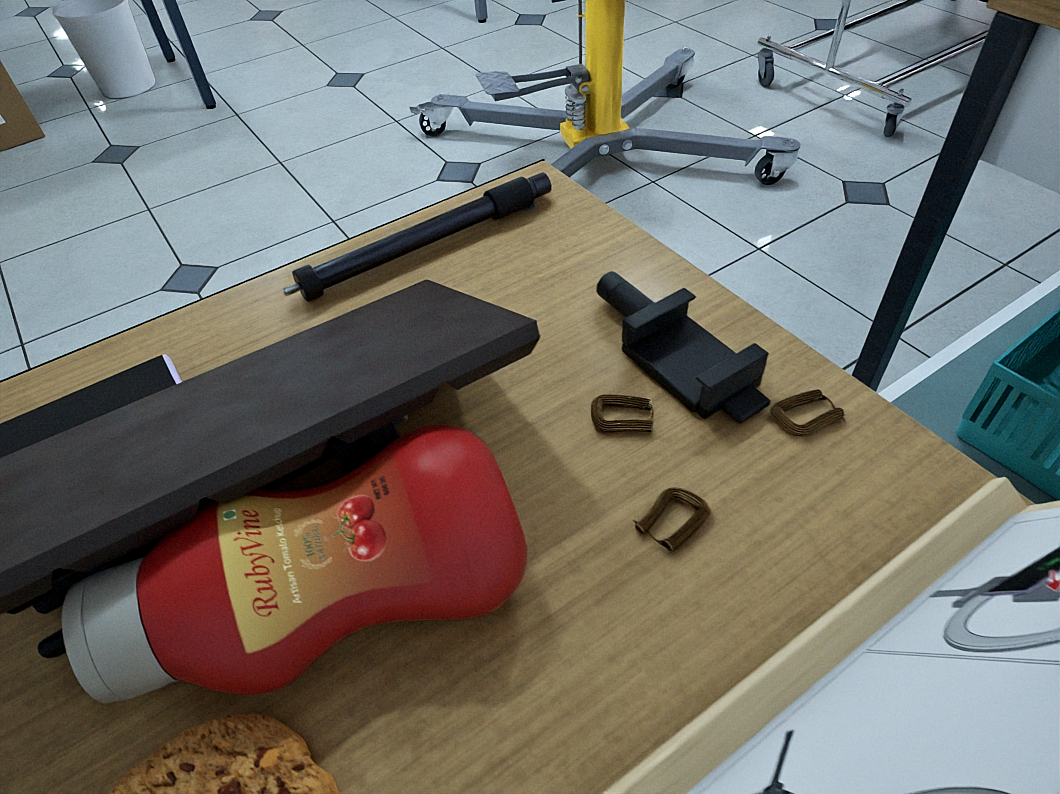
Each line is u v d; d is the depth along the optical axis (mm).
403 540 298
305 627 288
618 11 1800
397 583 296
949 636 258
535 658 313
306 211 2011
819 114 2221
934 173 761
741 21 2719
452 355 336
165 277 1842
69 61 2805
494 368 349
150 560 289
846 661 287
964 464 368
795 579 331
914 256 827
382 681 310
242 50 2787
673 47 2598
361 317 426
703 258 1777
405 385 324
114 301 1787
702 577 334
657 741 288
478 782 281
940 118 2166
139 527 284
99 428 374
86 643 272
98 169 2230
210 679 280
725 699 278
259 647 279
